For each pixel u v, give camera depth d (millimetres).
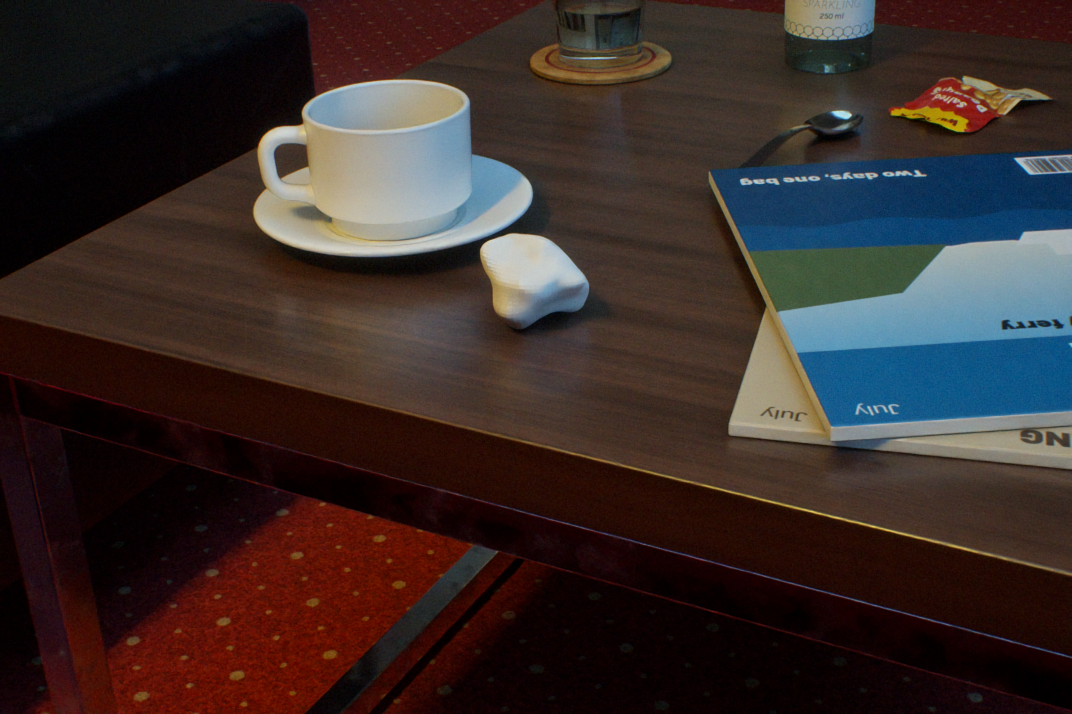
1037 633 543
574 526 630
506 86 1033
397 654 1167
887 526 557
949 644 565
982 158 841
